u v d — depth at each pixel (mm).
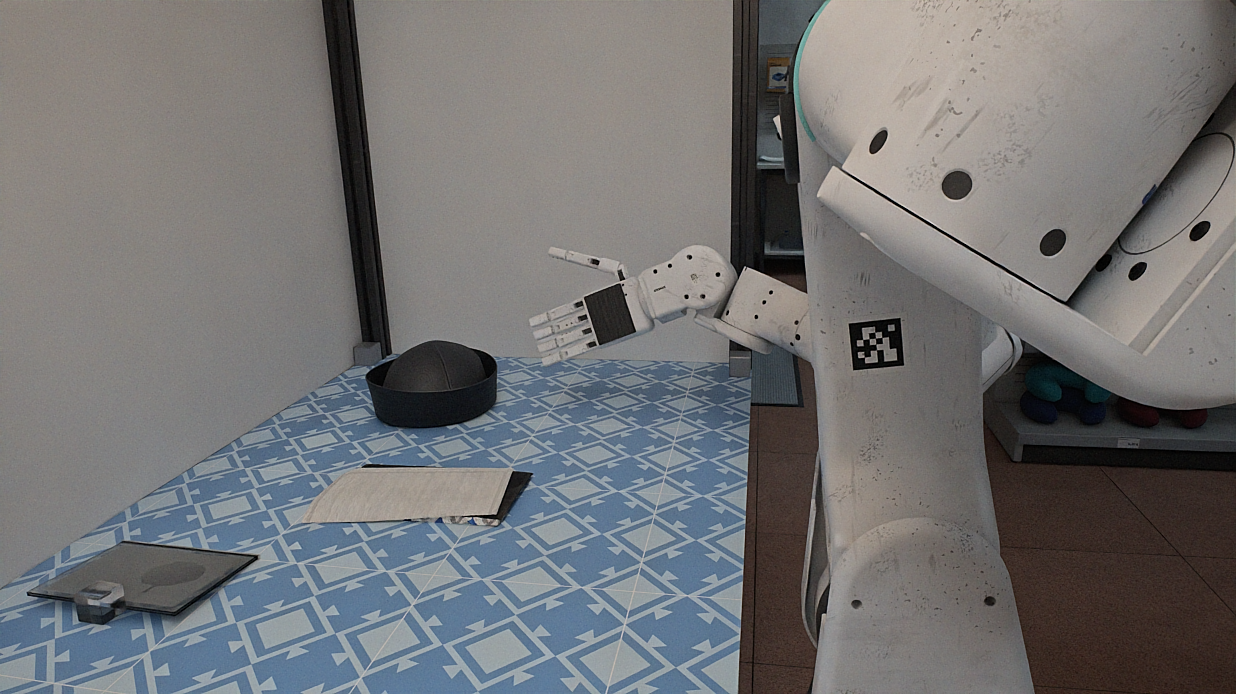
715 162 1318
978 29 261
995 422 2969
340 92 1358
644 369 1393
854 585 487
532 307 1451
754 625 1929
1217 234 241
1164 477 2613
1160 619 1886
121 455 918
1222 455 2628
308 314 1307
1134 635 1833
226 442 1107
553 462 1027
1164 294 251
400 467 1001
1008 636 478
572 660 649
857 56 337
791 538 2321
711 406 1208
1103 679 1695
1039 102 249
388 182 1430
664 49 1280
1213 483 2557
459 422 1164
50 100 809
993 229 262
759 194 6481
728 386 1294
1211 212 249
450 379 1165
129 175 919
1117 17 237
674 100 1301
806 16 6026
